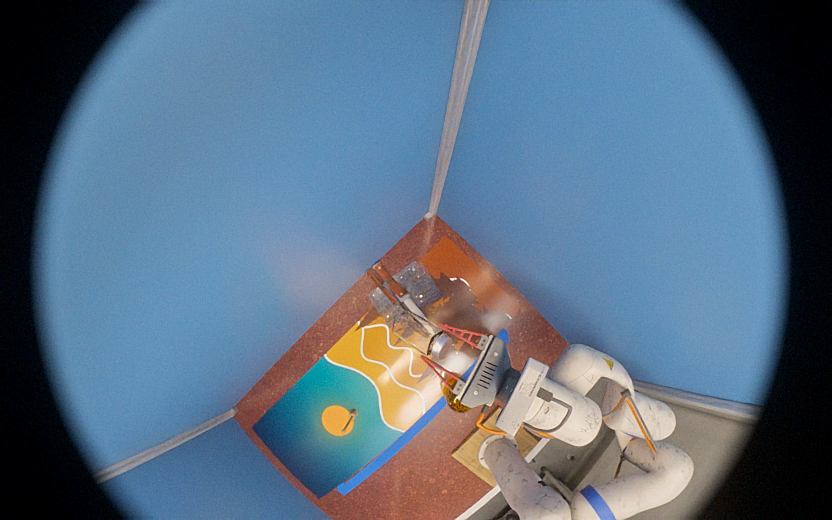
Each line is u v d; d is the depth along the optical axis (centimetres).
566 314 46.8
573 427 20.3
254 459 44.2
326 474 47.6
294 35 8.8
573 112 17.0
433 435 51.1
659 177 13.8
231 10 5.3
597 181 20.4
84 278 6.4
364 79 15.4
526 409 18.9
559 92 16.5
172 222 11.2
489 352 28.6
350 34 11.1
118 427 13.0
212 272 17.6
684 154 10.4
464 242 62.8
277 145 14.5
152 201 9.0
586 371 25.3
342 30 10.5
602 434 115.2
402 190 39.1
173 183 9.7
